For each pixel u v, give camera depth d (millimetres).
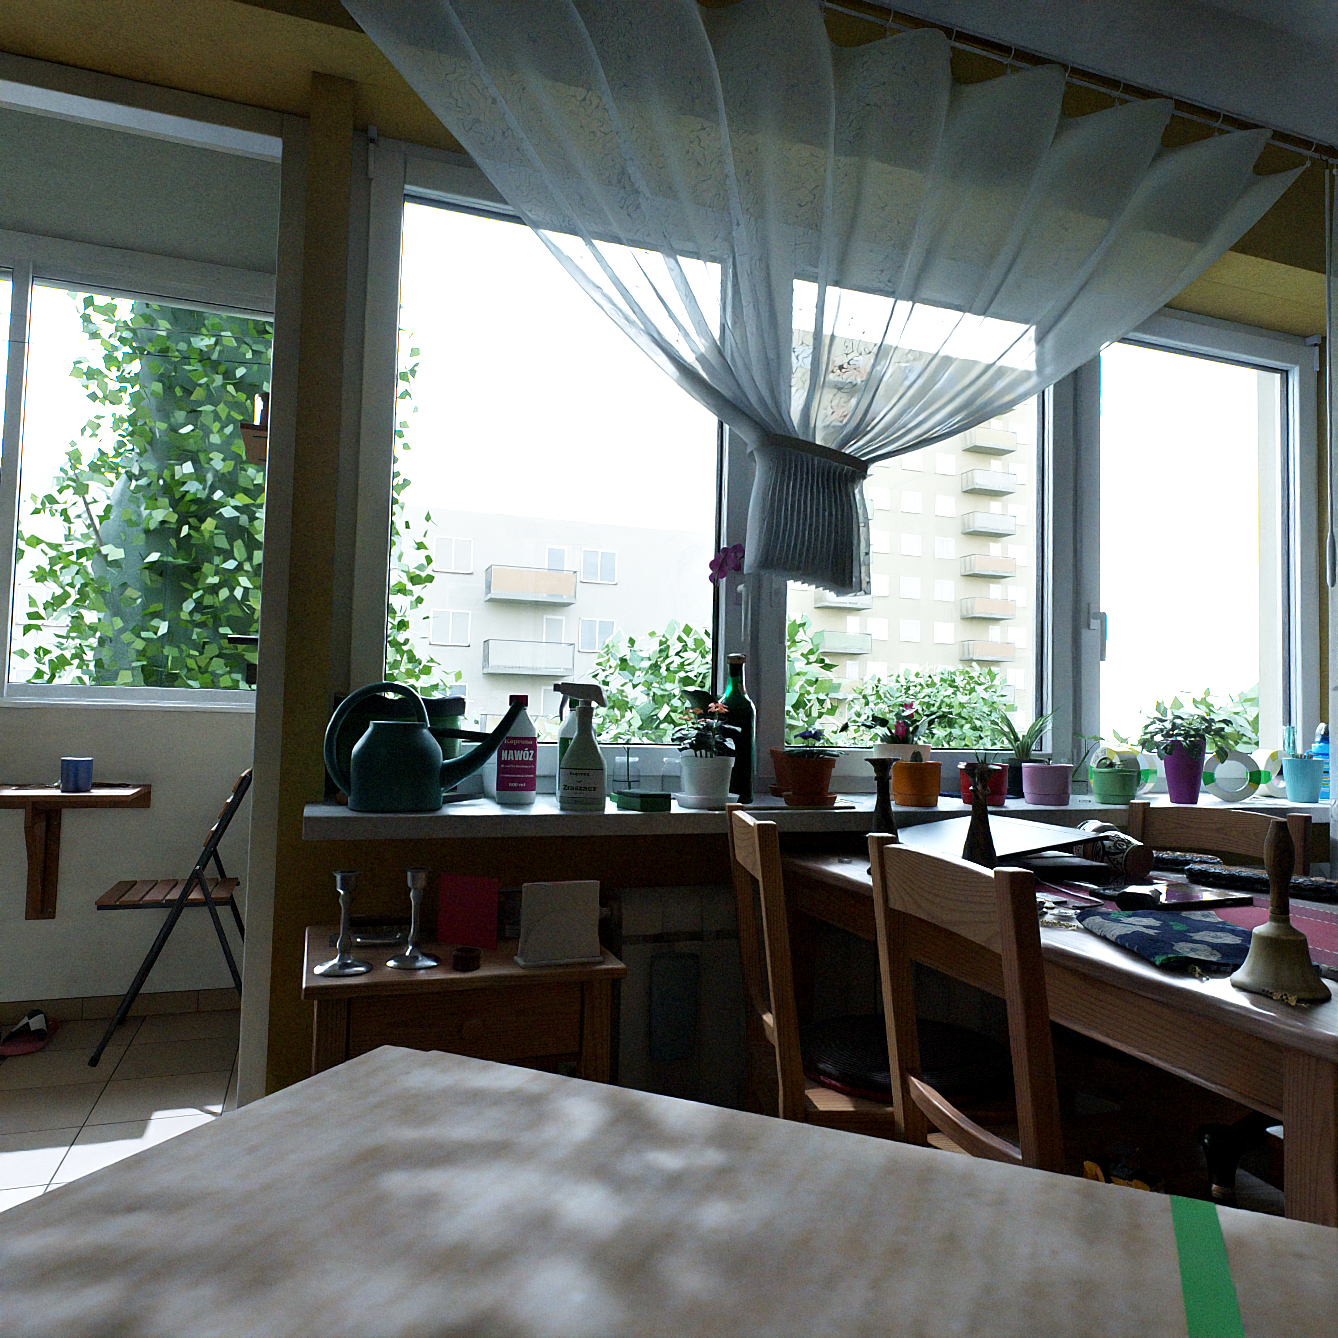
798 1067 1362
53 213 2999
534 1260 280
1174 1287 275
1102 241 2071
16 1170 2075
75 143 2622
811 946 1831
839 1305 262
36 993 3046
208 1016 3146
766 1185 329
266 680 1877
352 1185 322
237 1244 285
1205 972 986
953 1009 2048
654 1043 1788
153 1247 282
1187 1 2014
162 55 1773
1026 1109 970
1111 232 2062
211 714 3247
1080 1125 1325
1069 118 2093
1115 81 2043
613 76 1691
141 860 3159
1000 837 1636
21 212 2997
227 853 3246
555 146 2016
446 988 1378
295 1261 277
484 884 1561
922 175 2089
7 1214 298
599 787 1690
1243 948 1030
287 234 1923
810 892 1771
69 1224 293
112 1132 2272
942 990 2041
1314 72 2220
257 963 1852
